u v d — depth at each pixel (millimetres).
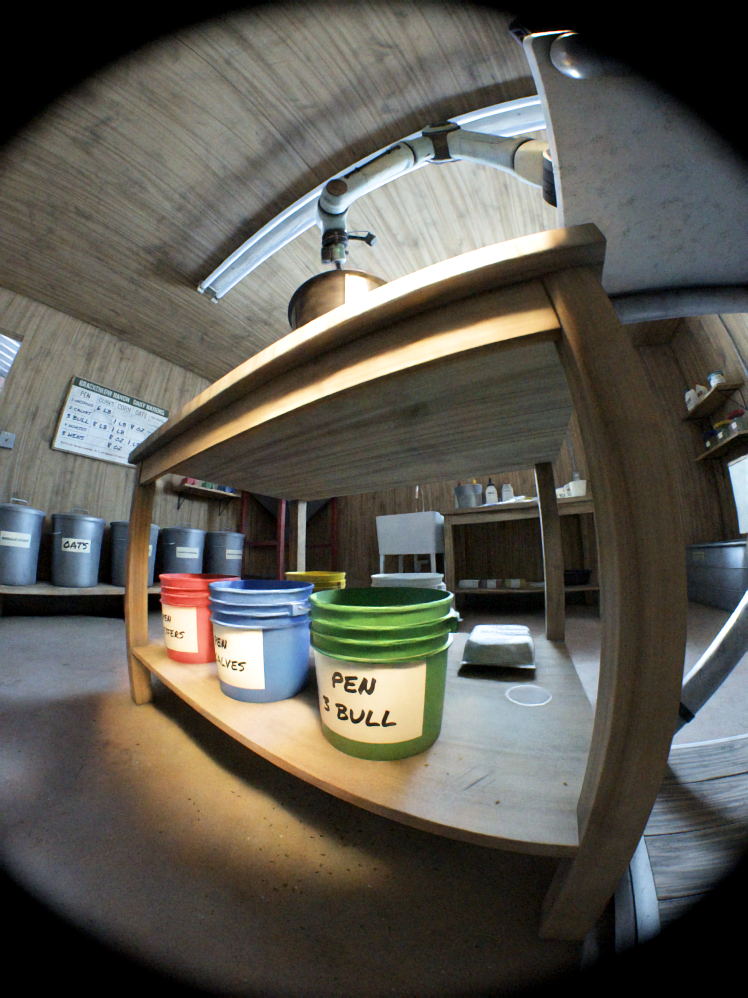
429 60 361
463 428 645
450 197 1058
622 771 135
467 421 609
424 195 1062
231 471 940
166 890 146
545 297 233
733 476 832
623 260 274
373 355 338
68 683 617
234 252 1287
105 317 1582
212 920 123
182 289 1552
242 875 210
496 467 939
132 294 1465
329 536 3485
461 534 2592
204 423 554
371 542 3169
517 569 2354
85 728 443
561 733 320
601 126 104
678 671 134
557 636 766
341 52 336
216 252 1327
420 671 347
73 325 1469
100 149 464
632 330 1765
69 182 537
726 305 227
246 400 475
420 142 391
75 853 131
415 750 331
